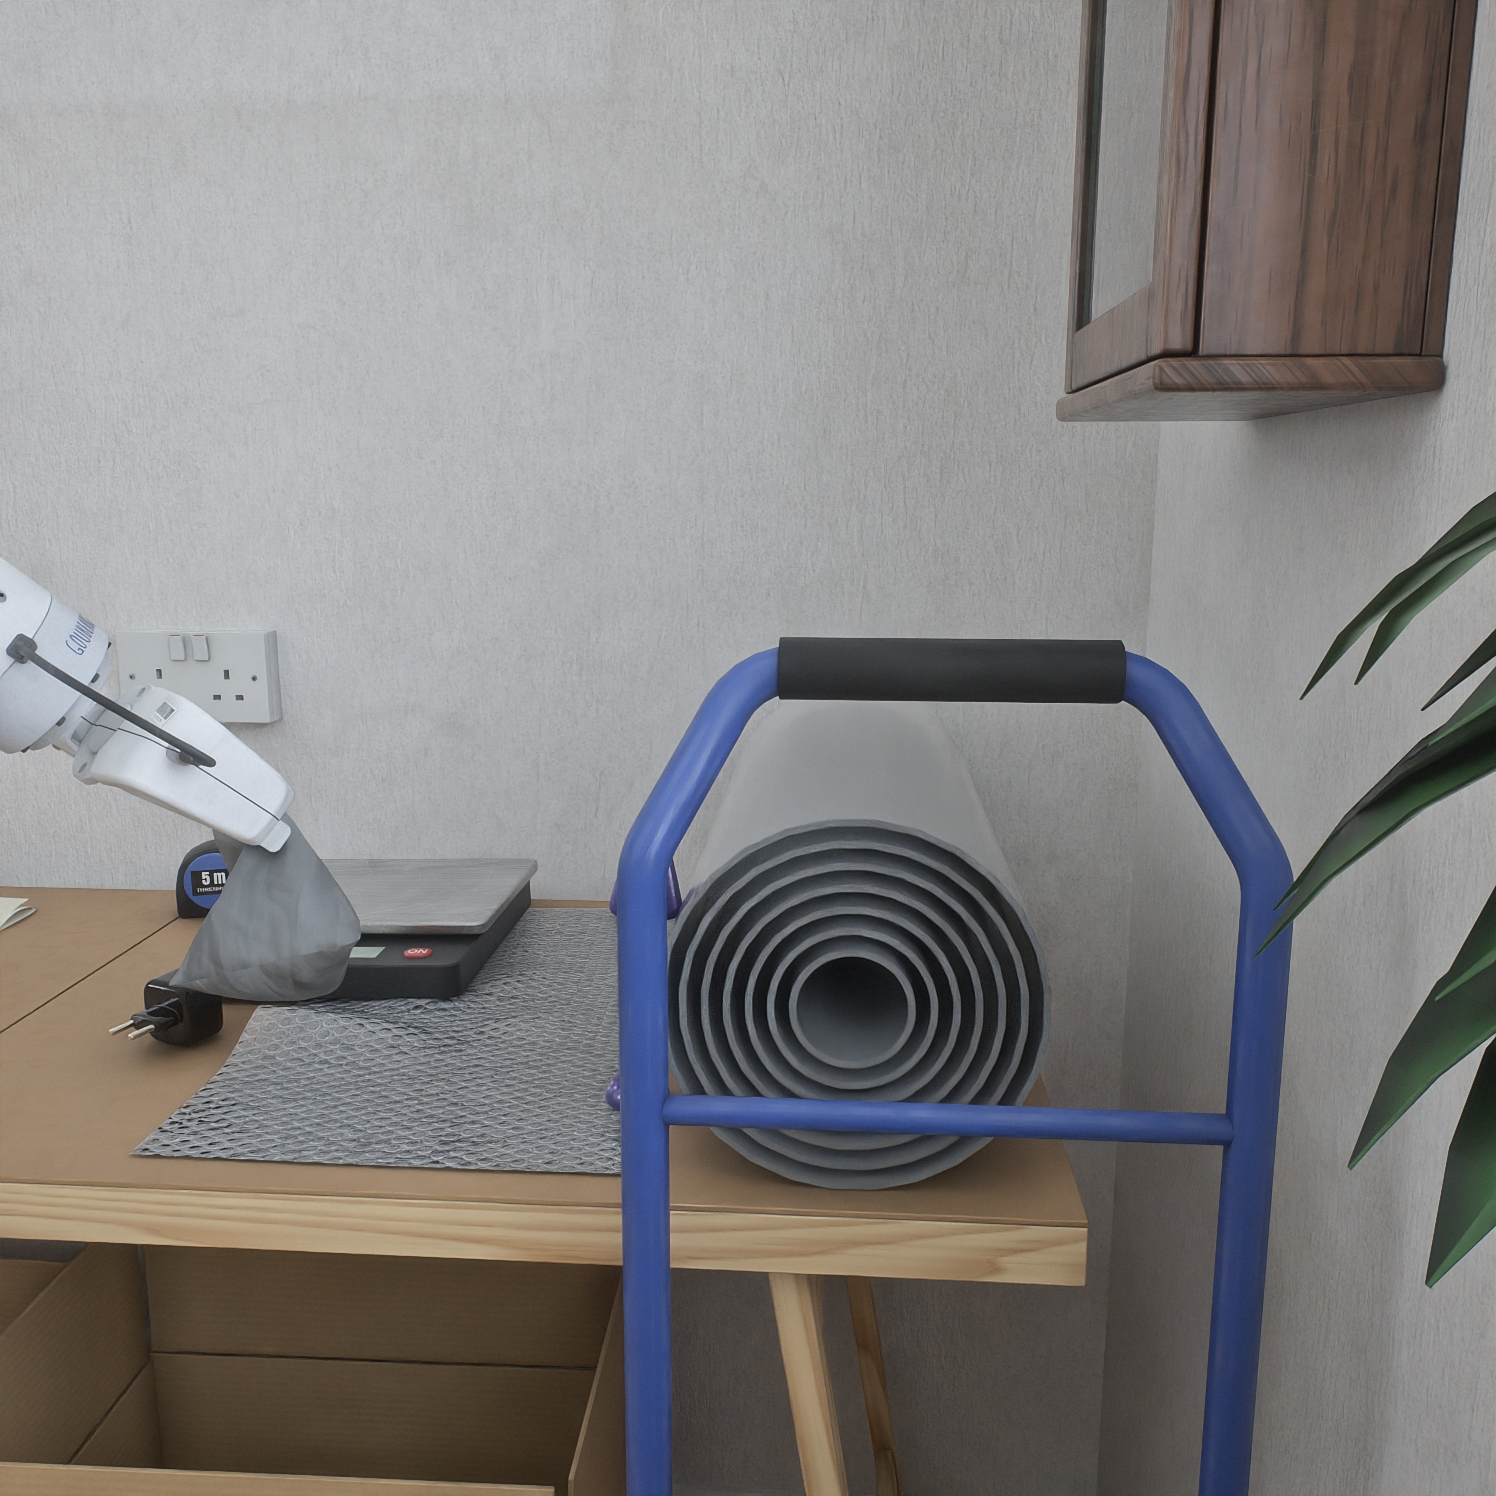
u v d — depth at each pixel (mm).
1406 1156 645
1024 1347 1368
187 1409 1257
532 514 1239
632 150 1170
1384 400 685
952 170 1153
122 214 1215
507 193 1185
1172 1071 1101
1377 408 694
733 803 1279
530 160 1178
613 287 1194
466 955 1023
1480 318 582
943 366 1185
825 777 1267
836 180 1162
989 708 1242
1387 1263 665
